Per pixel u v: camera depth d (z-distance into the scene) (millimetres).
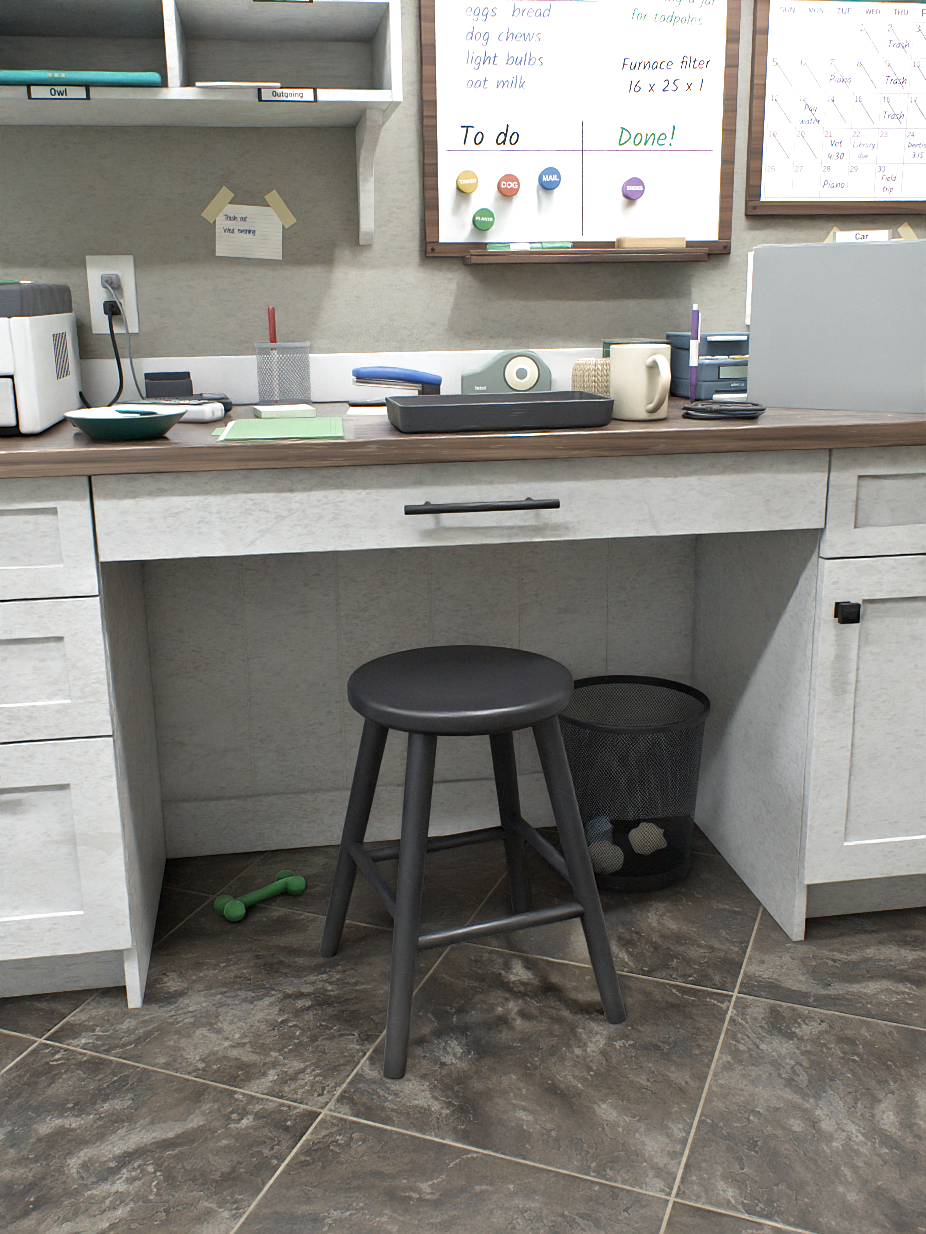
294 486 1477
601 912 1573
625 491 1547
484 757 2137
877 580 1636
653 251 1897
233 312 1890
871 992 1656
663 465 1546
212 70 1791
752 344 1757
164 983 1701
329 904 1737
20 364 1489
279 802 2081
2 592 1453
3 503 1427
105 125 1788
